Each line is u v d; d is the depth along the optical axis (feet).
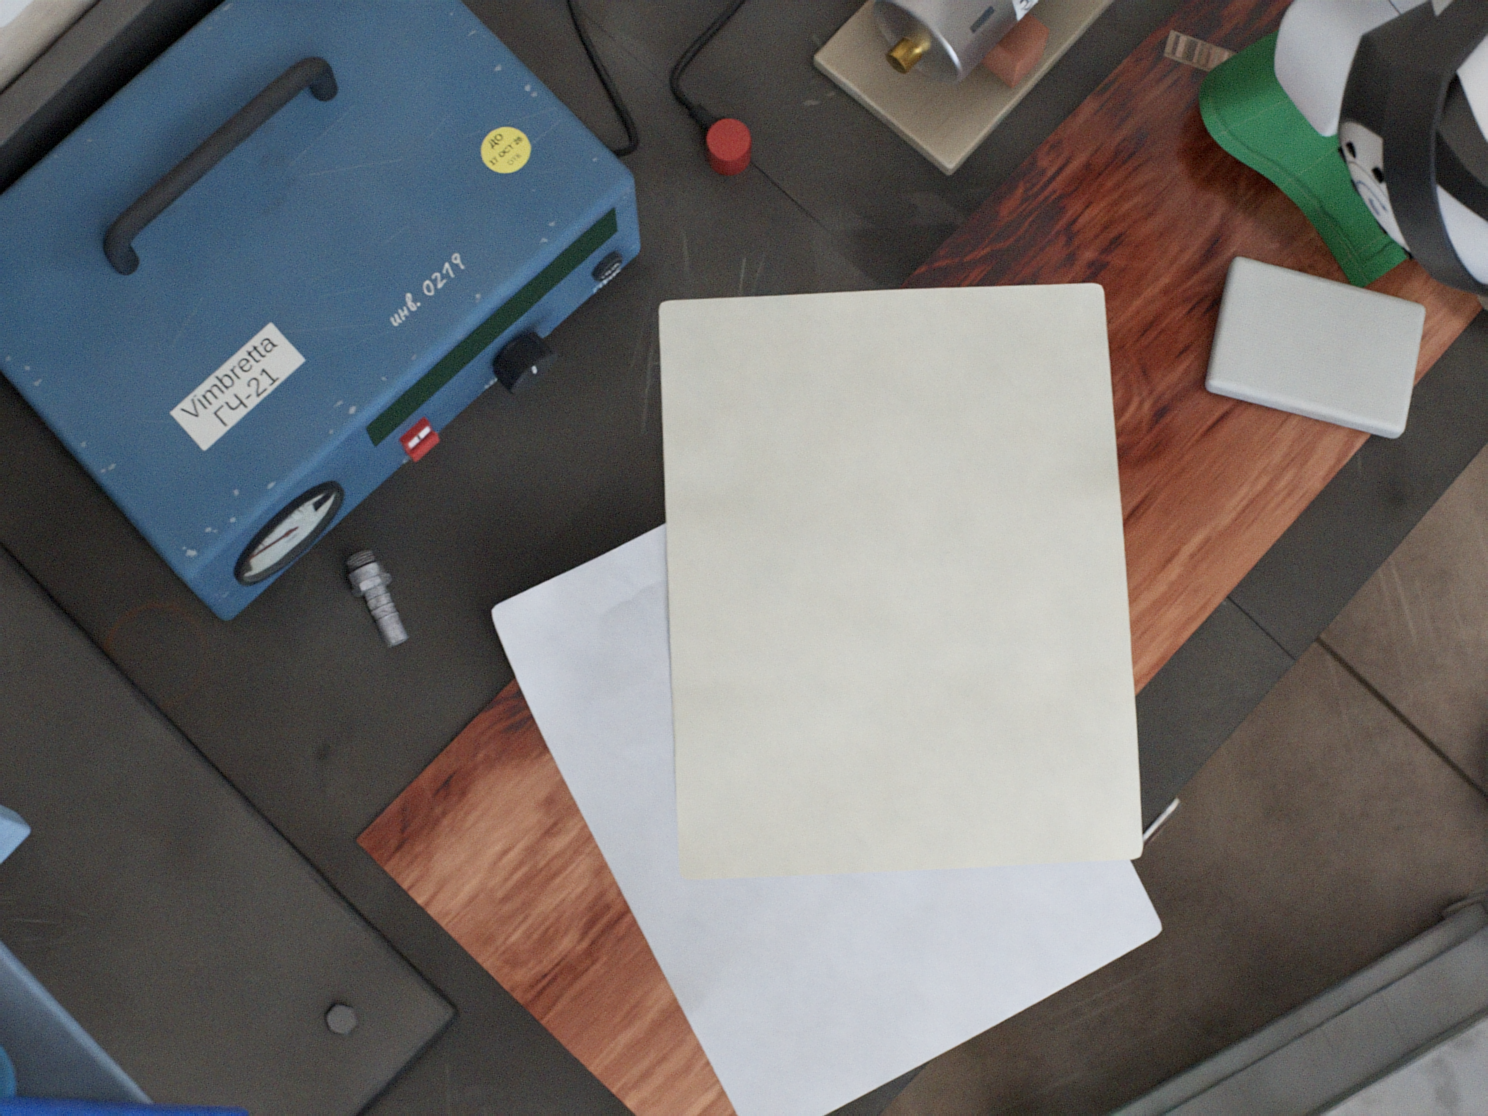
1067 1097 6.619
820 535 4.023
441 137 3.807
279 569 3.918
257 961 3.815
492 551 4.040
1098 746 3.961
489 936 3.895
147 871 3.843
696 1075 3.851
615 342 4.115
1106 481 4.053
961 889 3.914
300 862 3.850
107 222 3.776
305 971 3.813
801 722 3.962
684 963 3.886
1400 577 6.929
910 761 3.952
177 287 3.754
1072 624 4.000
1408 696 6.857
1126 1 4.254
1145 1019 6.664
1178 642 4.002
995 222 4.150
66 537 4.039
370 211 3.781
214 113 3.815
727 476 4.052
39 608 3.930
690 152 4.187
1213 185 4.168
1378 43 2.762
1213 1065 6.189
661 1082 3.848
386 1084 3.786
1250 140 4.053
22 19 3.771
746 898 3.908
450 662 4.001
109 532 4.042
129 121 3.812
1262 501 4.052
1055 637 3.997
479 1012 3.883
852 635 3.990
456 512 4.053
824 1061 3.858
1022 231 4.147
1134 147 4.181
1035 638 3.996
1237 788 6.800
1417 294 4.131
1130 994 6.679
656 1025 3.867
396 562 4.035
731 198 4.170
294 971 3.812
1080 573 4.016
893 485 4.048
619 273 4.141
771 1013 3.868
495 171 3.796
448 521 4.050
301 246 3.769
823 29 4.237
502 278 3.760
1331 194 4.123
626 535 4.042
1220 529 4.042
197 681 3.991
